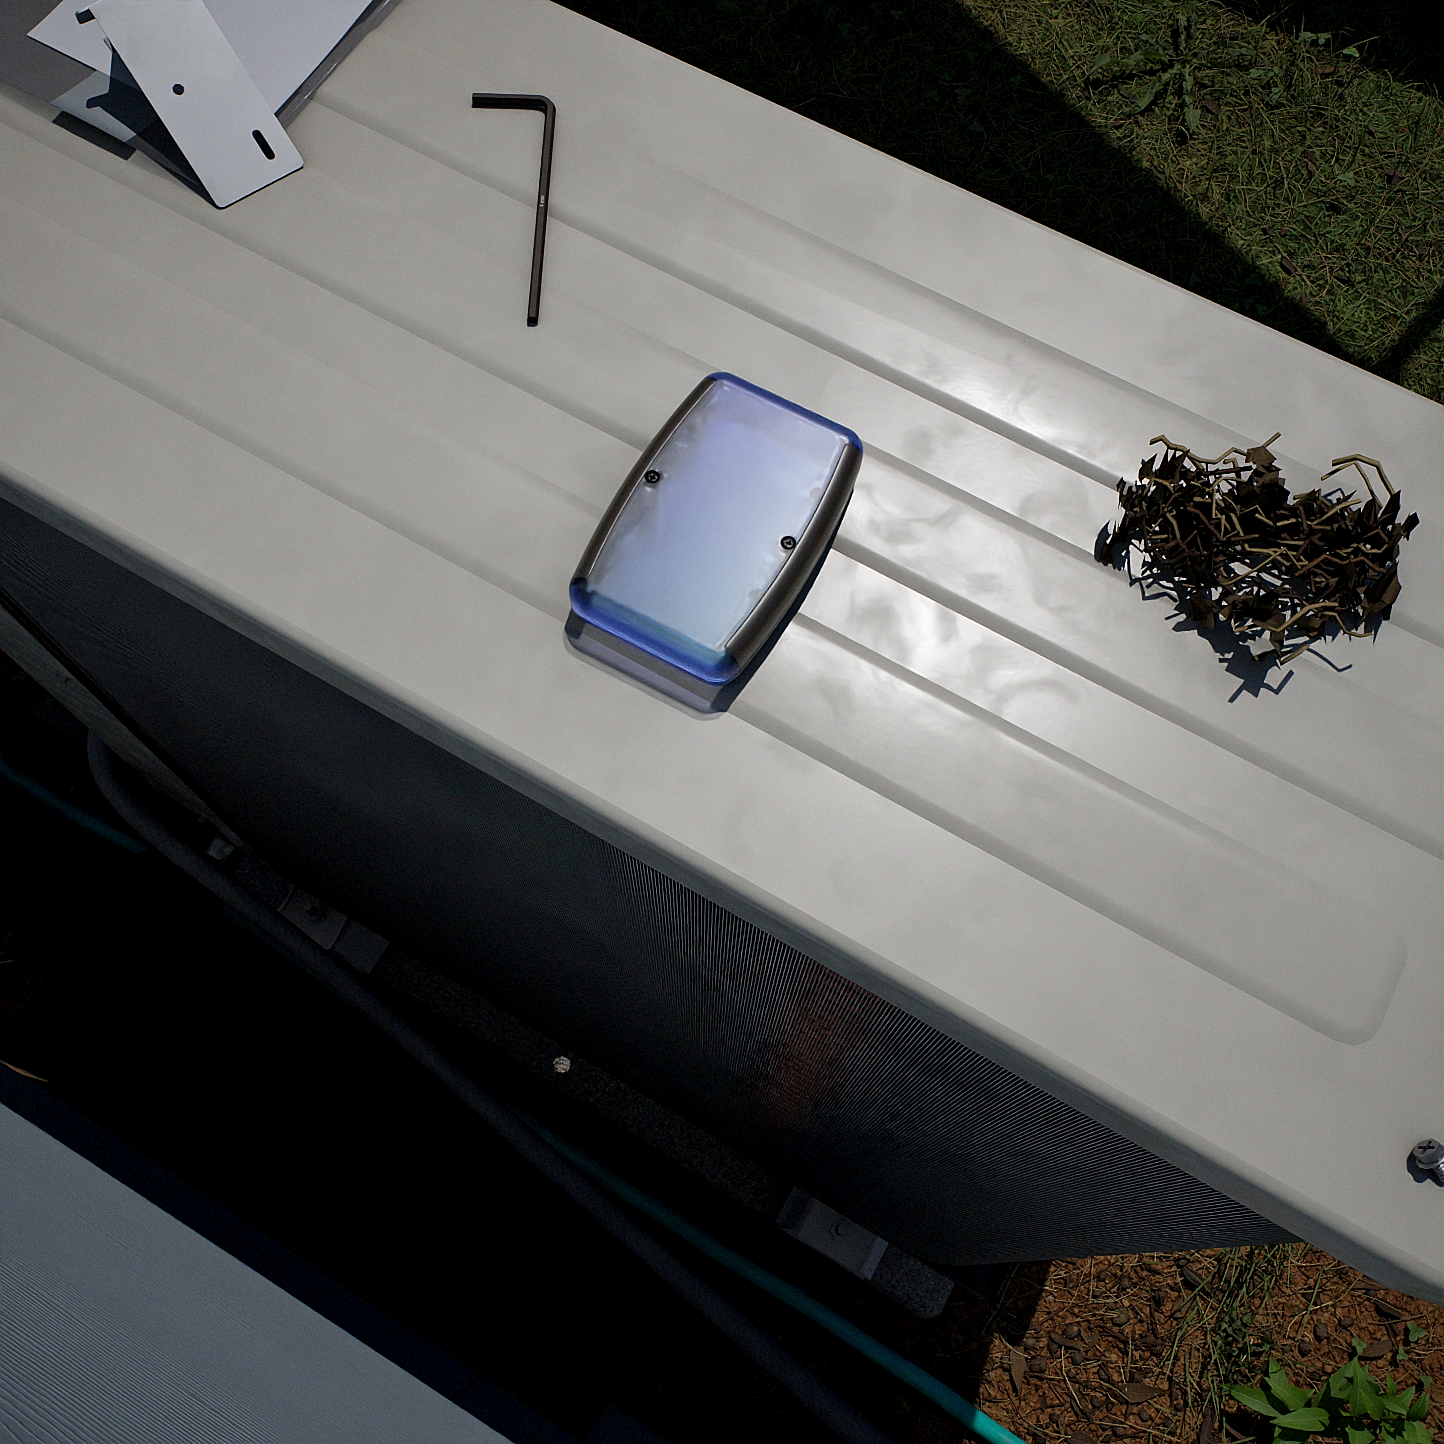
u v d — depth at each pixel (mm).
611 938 765
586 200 614
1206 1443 1526
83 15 599
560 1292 1481
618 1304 1488
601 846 588
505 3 657
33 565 731
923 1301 1462
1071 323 596
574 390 579
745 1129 1239
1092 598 547
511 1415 992
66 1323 557
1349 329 1999
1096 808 516
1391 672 539
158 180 615
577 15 655
